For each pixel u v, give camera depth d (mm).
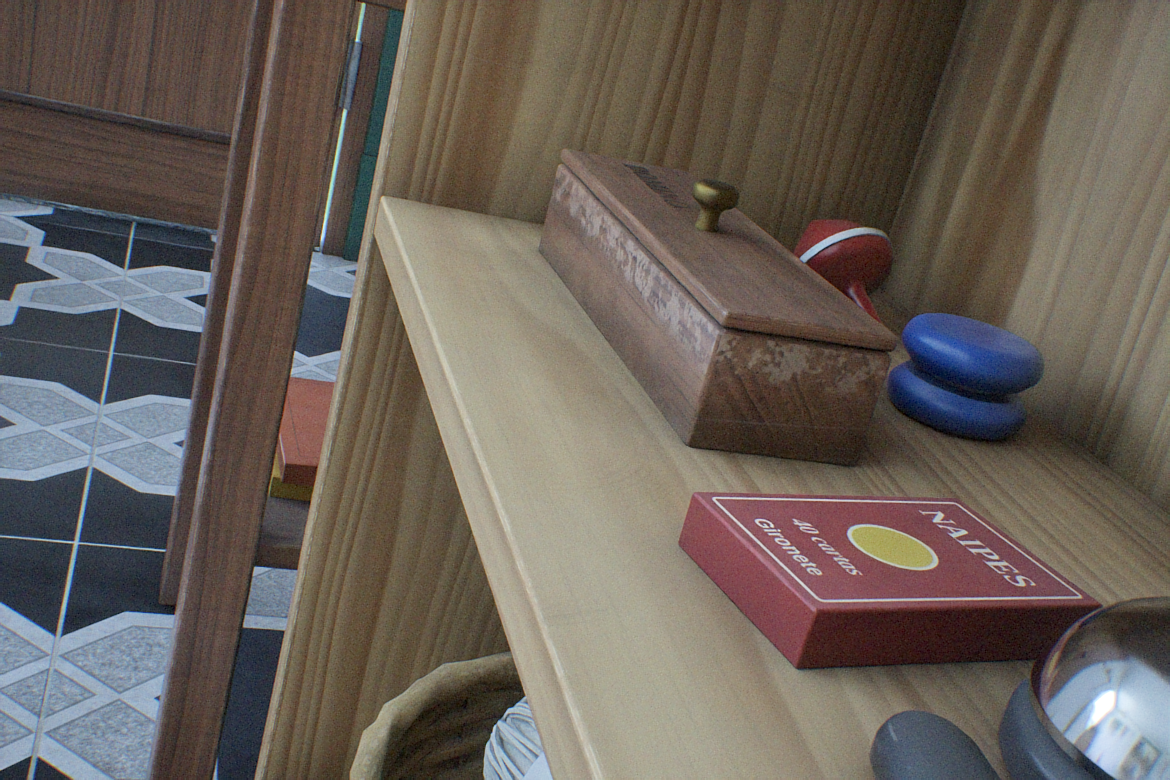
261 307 759
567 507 408
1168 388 540
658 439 475
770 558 368
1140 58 583
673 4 682
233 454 788
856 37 710
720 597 379
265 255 749
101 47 1839
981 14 702
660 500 429
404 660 792
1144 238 565
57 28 1820
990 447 552
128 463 1291
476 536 416
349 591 767
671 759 304
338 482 740
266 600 1132
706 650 351
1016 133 658
